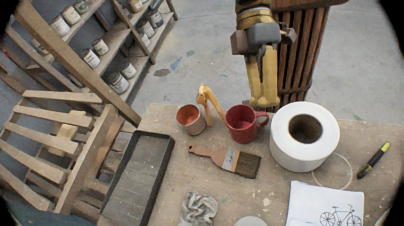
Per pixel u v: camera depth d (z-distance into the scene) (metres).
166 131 0.655
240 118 0.576
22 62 1.258
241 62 1.948
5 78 0.815
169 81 2.108
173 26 2.699
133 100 2.114
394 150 0.414
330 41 1.766
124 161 0.607
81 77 0.542
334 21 1.892
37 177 0.913
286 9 0.525
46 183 0.873
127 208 0.520
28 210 0.317
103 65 1.667
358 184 0.410
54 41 0.441
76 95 0.726
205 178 0.532
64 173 0.540
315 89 1.549
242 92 1.748
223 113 0.545
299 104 0.454
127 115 0.729
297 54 0.715
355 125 0.483
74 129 0.991
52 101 1.586
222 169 0.532
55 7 1.479
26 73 1.345
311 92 1.546
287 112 0.452
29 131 0.708
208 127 0.616
